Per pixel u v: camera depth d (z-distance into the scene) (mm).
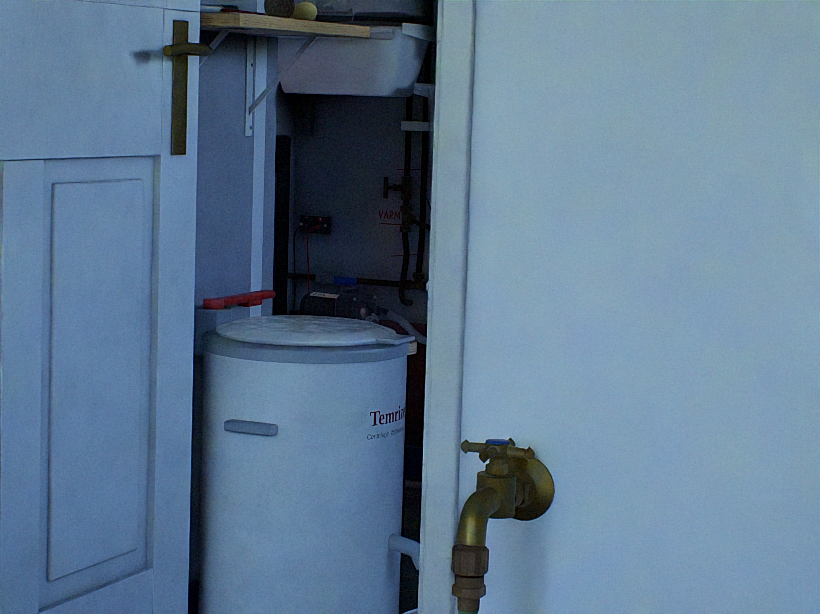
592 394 1675
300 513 3042
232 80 3351
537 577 1713
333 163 4723
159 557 2977
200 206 3285
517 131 1683
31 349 2631
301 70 4431
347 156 4705
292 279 4801
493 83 1689
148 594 2957
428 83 4560
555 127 1668
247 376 3040
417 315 4662
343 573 3073
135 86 2814
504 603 1729
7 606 2628
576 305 1674
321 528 3050
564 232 1673
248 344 3055
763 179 1594
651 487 1659
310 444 3031
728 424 1625
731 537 1633
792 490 1607
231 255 3394
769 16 1580
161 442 2955
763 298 1603
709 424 1632
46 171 2652
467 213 1705
